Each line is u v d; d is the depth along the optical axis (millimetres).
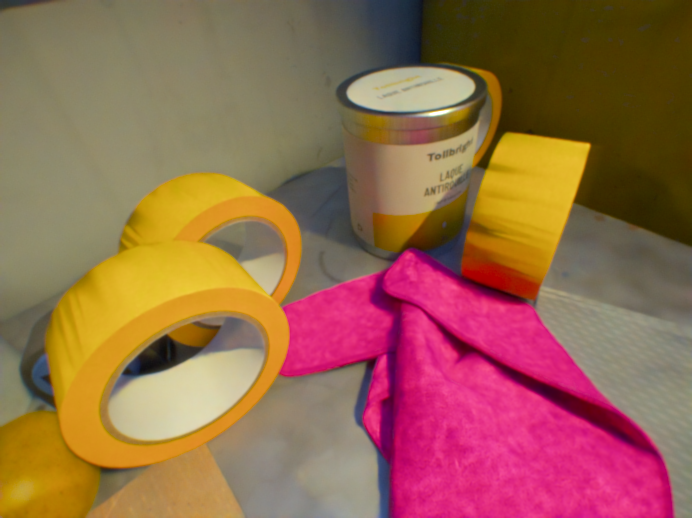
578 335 245
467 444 175
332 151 462
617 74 334
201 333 241
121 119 297
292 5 344
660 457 175
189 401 218
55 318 170
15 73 245
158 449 193
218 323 251
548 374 204
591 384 205
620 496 164
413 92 259
